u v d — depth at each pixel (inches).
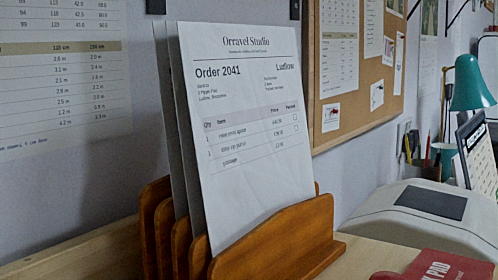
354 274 15.25
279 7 23.34
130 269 14.18
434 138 62.28
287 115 15.26
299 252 14.90
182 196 12.80
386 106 38.95
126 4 14.90
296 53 15.95
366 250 17.07
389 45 38.01
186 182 12.10
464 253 18.26
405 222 19.58
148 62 16.02
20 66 11.92
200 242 11.74
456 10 70.13
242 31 13.51
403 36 40.21
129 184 15.78
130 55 15.28
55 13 12.66
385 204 22.22
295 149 15.55
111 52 14.53
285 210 13.87
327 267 15.81
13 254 12.21
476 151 31.47
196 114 11.74
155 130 16.63
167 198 12.63
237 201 12.89
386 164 42.70
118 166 15.29
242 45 13.47
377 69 35.96
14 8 11.58
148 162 16.48
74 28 13.25
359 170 36.20
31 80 12.24
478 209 21.92
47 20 12.46
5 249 12.00
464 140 28.79
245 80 13.50
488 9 112.35
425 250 15.50
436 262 14.57
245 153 13.31
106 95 14.53
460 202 22.22
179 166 12.71
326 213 16.28
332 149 31.01
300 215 14.68
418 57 50.05
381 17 35.68
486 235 19.43
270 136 14.39
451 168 45.57
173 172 12.53
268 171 14.20
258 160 13.80
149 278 13.01
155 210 12.32
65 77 13.17
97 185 14.59
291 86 15.56
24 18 11.86
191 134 12.29
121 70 14.96
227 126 12.72
